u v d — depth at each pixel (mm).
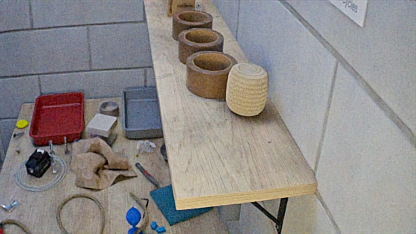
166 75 870
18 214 1212
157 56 944
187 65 804
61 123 1635
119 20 1723
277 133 718
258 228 939
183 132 705
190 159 647
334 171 564
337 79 543
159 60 927
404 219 403
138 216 1153
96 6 1671
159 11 1199
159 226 1232
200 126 723
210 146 677
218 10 1230
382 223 445
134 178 1403
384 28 426
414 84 381
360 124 490
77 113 1702
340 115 540
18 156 1447
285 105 741
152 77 1883
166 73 877
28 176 1363
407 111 395
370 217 471
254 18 890
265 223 886
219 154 661
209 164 639
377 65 446
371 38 454
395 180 420
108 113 1668
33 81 1765
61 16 1656
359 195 497
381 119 444
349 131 518
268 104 796
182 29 996
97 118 1540
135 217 1147
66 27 1687
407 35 386
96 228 1203
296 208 708
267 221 872
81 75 1805
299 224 697
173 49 980
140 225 1229
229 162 646
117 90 1877
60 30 1685
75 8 1654
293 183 612
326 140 585
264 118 755
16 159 1432
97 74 1819
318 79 603
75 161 1401
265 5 814
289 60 710
